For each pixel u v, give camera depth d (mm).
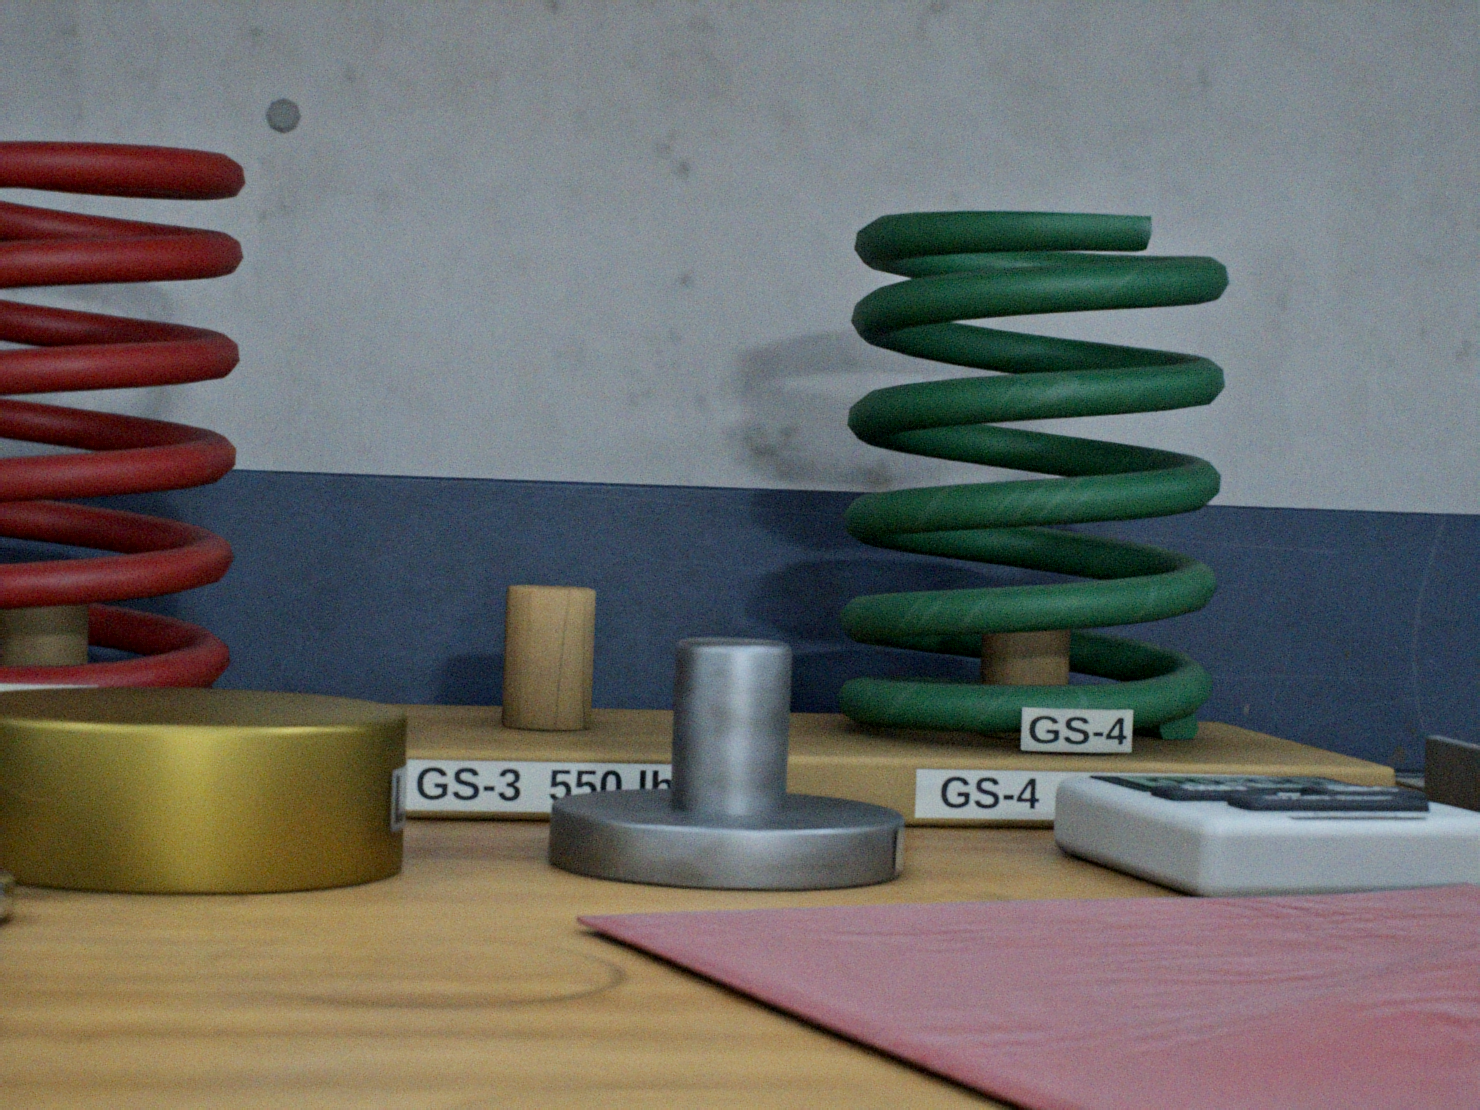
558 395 869
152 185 697
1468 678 893
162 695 624
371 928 534
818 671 856
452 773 690
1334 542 884
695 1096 404
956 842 687
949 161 888
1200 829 605
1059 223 729
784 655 625
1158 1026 448
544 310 867
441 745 699
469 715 780
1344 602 885
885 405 751
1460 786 760
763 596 852
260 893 568
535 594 744
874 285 885
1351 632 886
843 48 881
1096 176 897
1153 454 795
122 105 843
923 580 861
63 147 687
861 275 884
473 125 861
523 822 694
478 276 863
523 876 606
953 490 738
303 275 854
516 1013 458
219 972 484
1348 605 885
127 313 845
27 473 687
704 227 875
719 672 619
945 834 701
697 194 874
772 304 880
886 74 884
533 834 673
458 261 862
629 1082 411
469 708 800
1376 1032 429
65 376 688
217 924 531
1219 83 903
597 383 871
